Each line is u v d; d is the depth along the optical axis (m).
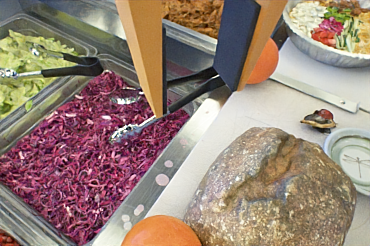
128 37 0.071
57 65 0.590
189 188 0.311
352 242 0.280
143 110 0.509
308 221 0.211
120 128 0.470
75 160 0.430
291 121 0.377
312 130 0.368
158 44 0.060
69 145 0.451
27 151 0.440
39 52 0.597
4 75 0.511
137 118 0.499
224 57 0.090
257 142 0.265
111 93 0.501
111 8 0.568
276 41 0.530
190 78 0.451
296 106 0.394
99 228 0.374
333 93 0.430
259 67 0.366
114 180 0.421
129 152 0.447
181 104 0.423
